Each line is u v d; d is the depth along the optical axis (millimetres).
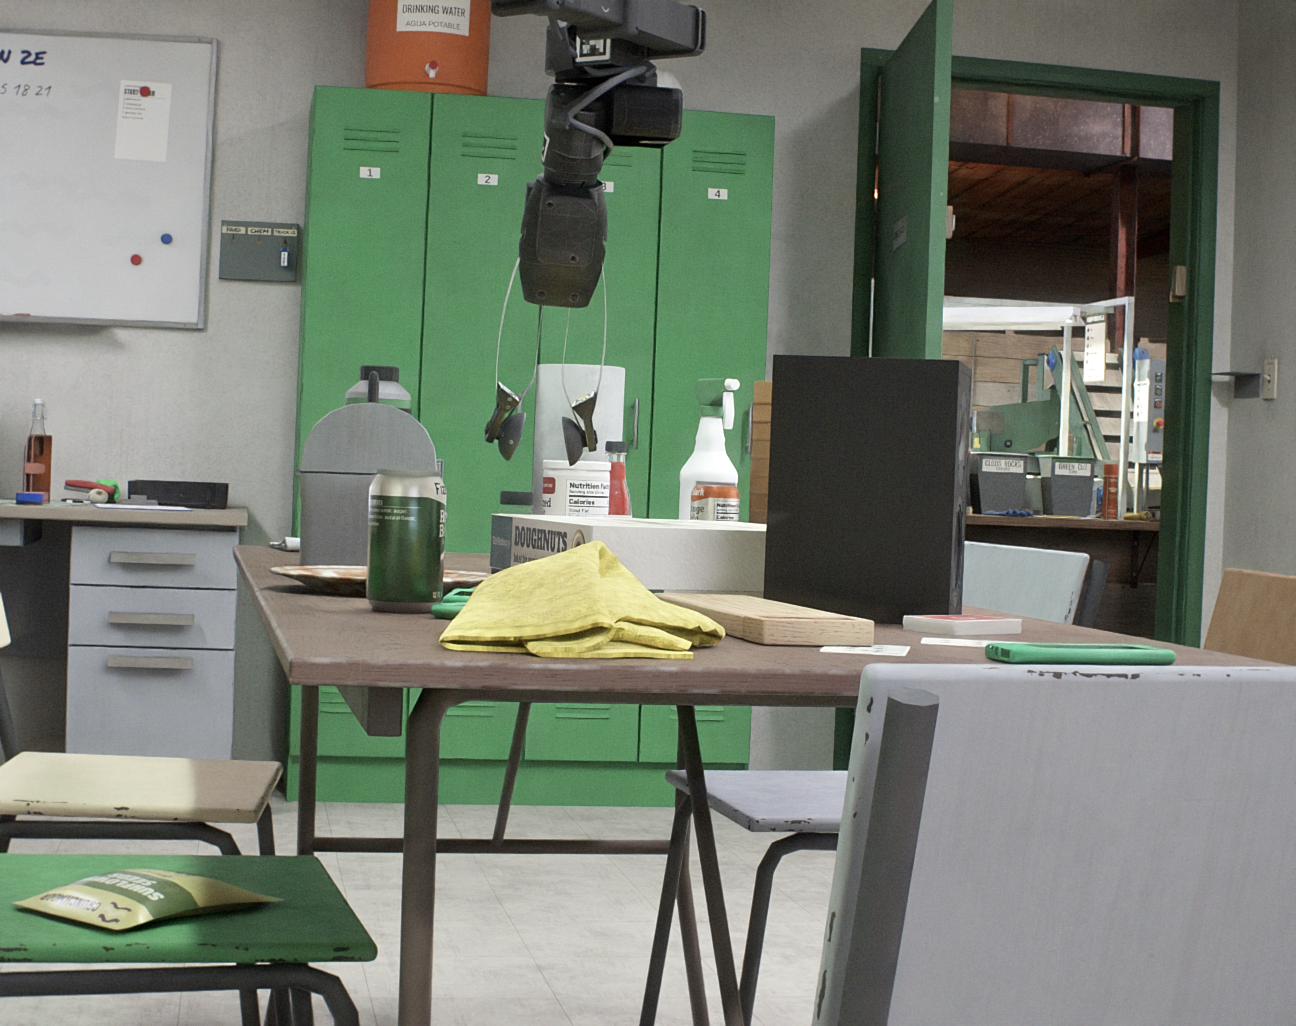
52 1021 3174
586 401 1673
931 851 899
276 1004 2858
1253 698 923
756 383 2626
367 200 5406
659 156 5540
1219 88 6303
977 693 885
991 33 6180
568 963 3752
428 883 1577
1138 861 929
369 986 3514
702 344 5571
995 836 905
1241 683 919
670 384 5558
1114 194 21576
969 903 911
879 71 6160
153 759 2814
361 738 5433
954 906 909
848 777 886
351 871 4523
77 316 5716
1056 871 919
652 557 2093
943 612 1928
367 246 5409
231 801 2497
